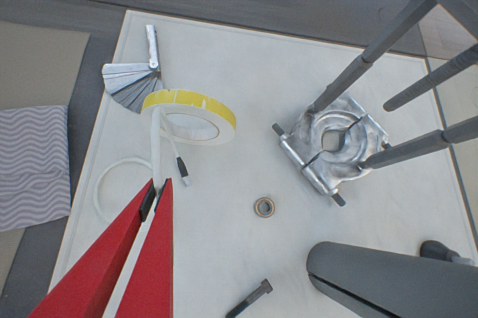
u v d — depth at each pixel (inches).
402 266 6.77
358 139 13.96
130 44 14.44
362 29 18.30
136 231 4.49
